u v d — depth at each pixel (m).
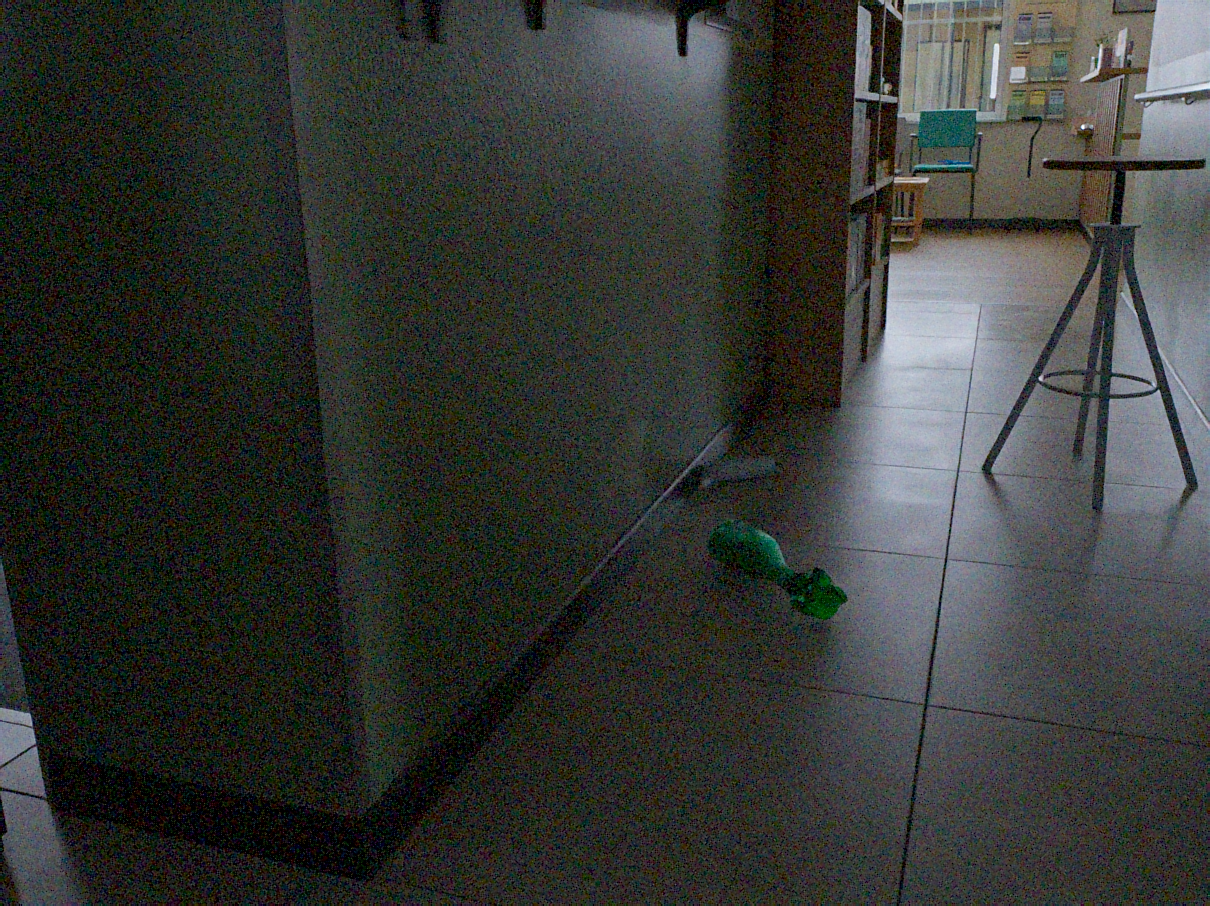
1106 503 2.471
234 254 1.109
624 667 1.767
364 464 1.217
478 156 1.421
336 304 1.140
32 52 1.123
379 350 1.228
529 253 1.601
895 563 2.159
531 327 1.630
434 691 1.423
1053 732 1.557
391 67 1.204
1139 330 4.196
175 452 1.206
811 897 1.236
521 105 1.534
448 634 1.448
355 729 1.241
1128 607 1.947
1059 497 2.516
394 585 1.302
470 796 1.435
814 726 1.584
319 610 1.198
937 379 3.674
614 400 2.023
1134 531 2.302
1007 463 2.769
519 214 1.557
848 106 3.087
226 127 1.071
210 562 1.234
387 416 1.256
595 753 1.527
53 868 1.309
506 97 1.486
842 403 3.388
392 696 1.319
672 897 1.240
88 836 1.367
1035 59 8.186
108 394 1.216
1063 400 3.371
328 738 1.248
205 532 1.224
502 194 1.498
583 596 1.906
